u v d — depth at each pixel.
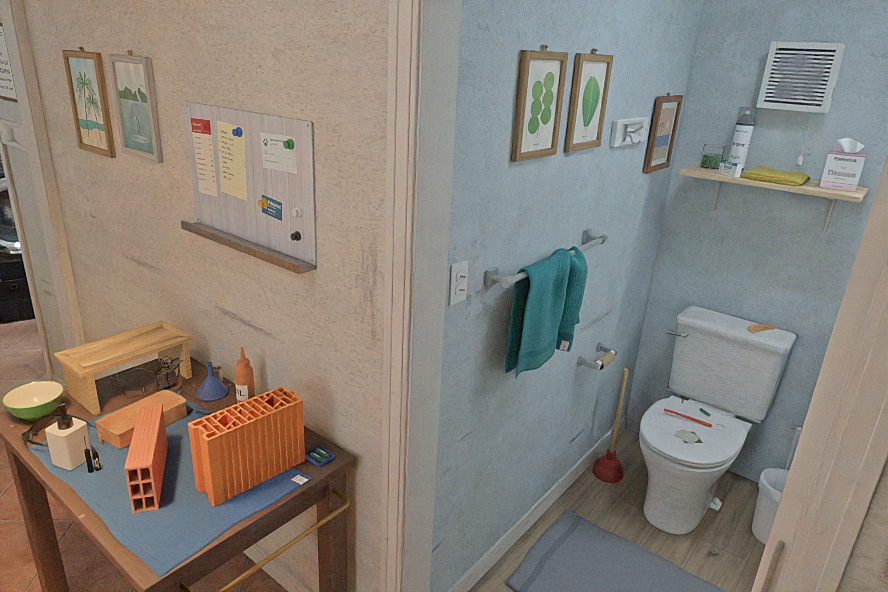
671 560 2.360
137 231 2.195
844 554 0.920
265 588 2.153
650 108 2.331
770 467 2.771
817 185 2.259
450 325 1.651
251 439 1.470
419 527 1.691
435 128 1.293
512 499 2.301
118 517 1.400
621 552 2.374
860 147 2.173
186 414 1.785
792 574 0.987
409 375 1.466
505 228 1.739
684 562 2.353
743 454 2.835
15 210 2.931
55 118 2.397
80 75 2.143
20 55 2.363
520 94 1.595
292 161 1.525
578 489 2.723
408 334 1.422
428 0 1.176
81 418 1.717
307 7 1.366
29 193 2.799
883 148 2.216
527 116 1.655
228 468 1.442
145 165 2.031
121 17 1.885
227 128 1.665
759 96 2.352
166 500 1.460
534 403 2.223
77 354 1.814
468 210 1.573
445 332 1.641
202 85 1.703
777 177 2.261
